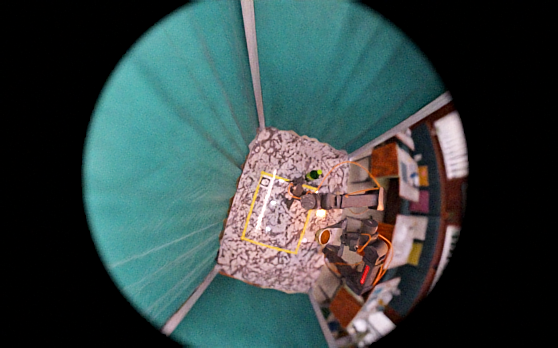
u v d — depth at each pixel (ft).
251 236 2.276
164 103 0.422
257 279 2.041
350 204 1.177
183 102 0.604
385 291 1.746
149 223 0.503
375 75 0.694
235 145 1.848
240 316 1.002
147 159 0.442
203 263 1.504
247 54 0.945
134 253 0.302
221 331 0.575
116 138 0.202
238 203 2.414
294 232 2.316
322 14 0.332
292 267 2.134
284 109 2.012
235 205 2.403
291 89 1.506
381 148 3.251
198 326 0.495
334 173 2.603
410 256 2.226
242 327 0.773
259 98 1.730
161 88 0.360
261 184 2.509
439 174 1.970
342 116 1.631
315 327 0.864
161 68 0.280
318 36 0.592
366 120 1.435
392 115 1.070
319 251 2.184
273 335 0.686
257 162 2.607
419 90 0.445
